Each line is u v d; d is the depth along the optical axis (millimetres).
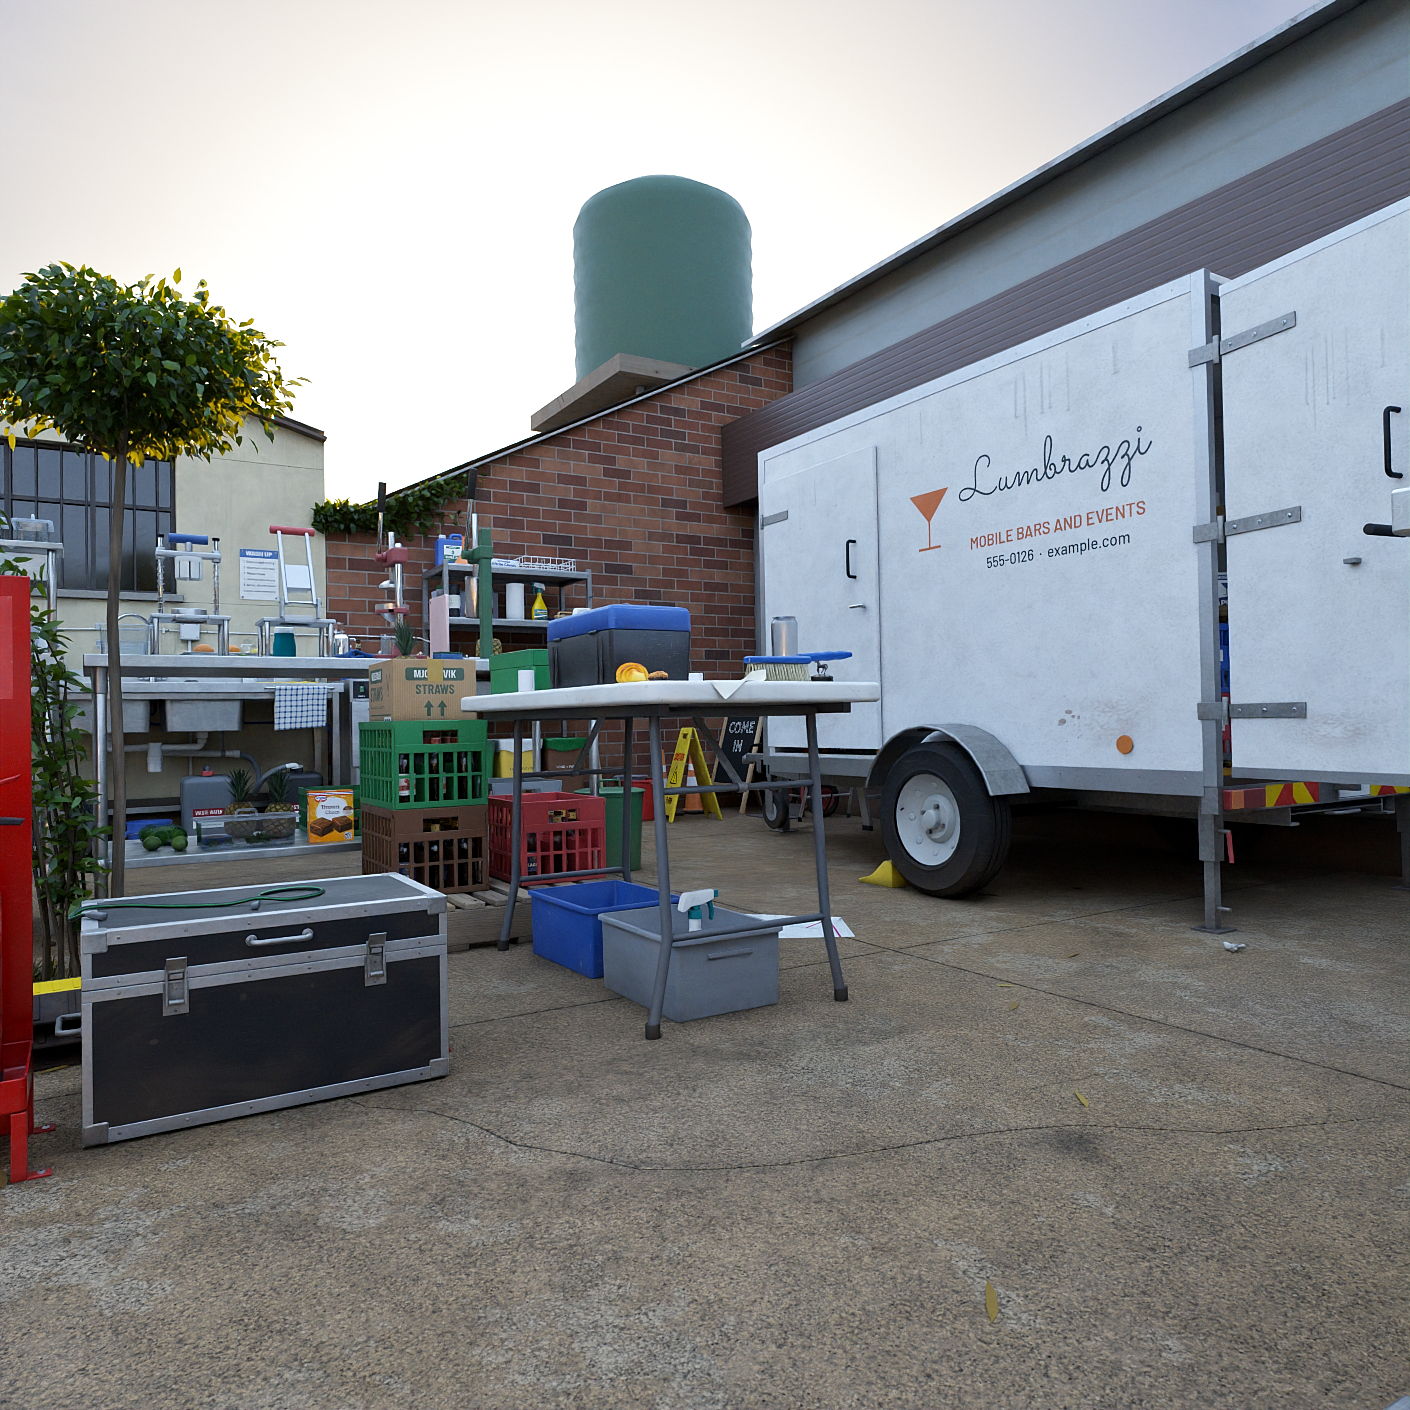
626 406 7257
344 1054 1796
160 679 5601
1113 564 3227
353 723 5630
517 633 6789
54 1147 1609
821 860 2356
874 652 4166
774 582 4768
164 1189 1455
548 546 6920
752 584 7790
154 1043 1643
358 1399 994
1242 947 2775
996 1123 1638
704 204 9597
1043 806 3680
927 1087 1802
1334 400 2600
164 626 5700
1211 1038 2045
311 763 6091
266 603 5980
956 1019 2203
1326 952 2750
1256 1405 963
